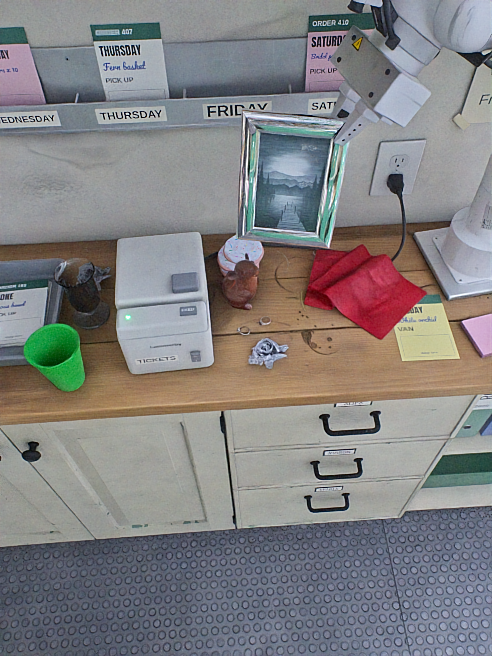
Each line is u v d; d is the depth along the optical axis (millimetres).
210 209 1087
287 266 1080
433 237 1097
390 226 1143
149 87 860
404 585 1565
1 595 1564
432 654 1467
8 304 1016
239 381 926
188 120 887
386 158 1010
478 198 949
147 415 924
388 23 570
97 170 996
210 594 1557
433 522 1668
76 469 1156
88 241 1128
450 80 901
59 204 1053
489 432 1291
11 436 1005
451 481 1576
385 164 1020
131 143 956
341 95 680
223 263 1031
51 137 937
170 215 1093
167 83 868
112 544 1641
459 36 555
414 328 986
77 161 978
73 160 976
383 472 1278
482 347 948
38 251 1112
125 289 866
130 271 888
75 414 904
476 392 934
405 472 1287
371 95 613
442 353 953
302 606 1536
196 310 840
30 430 991
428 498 1592
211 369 941
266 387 918
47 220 1083
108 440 1049
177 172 1011
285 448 1123
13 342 964
